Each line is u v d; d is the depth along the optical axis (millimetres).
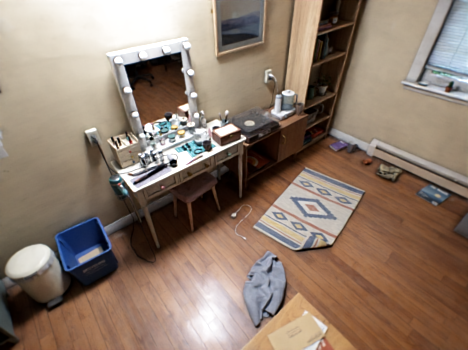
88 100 1853
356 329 1896
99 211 2349
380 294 2075
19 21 1462
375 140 3267
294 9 2572
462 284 2131
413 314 1969
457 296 2063
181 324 1934
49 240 2196
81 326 1947
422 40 2526
